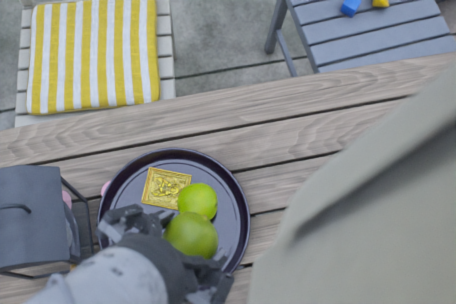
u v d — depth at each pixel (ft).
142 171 2.996
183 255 1.482
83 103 4.032
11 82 5.832
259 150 3.064
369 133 0.693
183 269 1.348
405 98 3.201
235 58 5.978
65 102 4.043
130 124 3.102
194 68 5.925
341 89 3.206
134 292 1.106
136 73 4.106
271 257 1.063
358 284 0.512
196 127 3.104
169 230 1.728
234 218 2.913
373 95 3.198
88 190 2.963
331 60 4.322
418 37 4.421
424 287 0.373
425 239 0.396
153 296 1.157
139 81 4.094
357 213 0.605
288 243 0.983
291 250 0.891
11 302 2.742
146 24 4.263
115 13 4.292
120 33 4.214
